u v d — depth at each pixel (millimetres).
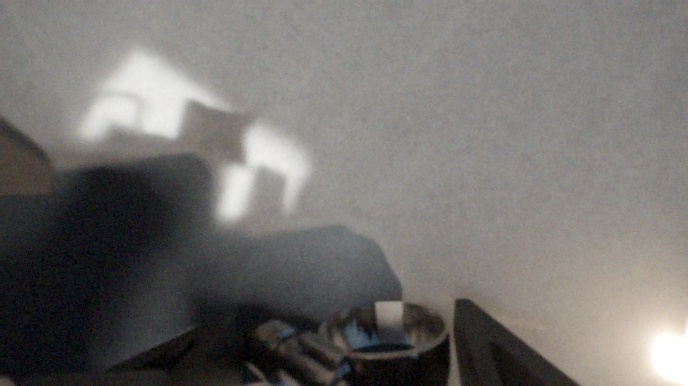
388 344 152
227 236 145
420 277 150
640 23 145
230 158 142
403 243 148
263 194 144
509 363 109
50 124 138
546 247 151
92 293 144
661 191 151
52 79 136
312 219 146
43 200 140
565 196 150
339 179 145
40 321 144
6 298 143
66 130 138
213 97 140
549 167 148
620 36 145
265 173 143
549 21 143
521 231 150
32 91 137
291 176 144
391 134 144
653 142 149
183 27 137
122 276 144
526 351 107
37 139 138
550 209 150
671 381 159
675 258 154
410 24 141
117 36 136
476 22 142
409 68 142
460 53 143
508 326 153
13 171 56
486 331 114
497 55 143
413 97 143
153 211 142
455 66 143
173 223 143
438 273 150
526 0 142
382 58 142
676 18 146
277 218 145
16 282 142
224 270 146
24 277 142
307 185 144
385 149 145
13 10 134
